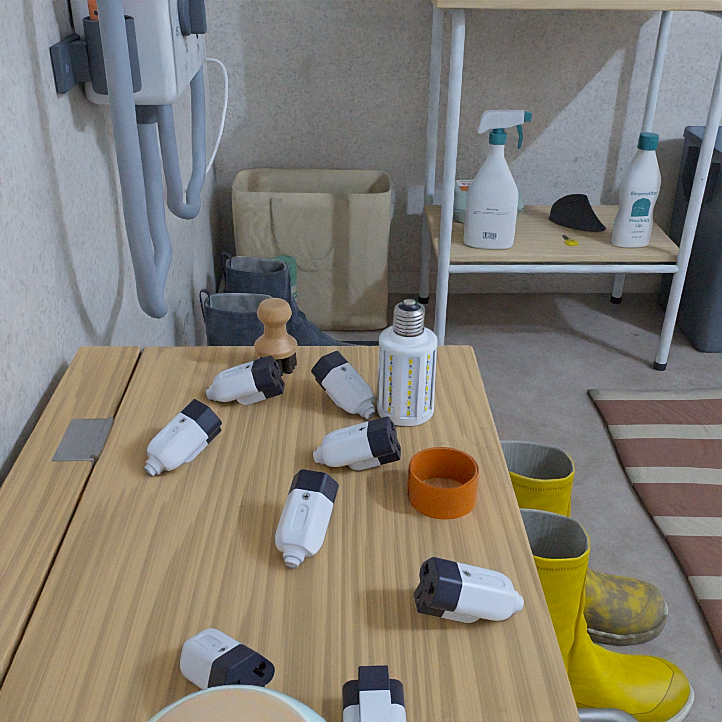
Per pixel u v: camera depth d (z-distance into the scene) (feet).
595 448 4.928
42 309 2.606
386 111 6.071
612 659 3.294
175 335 4.706
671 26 5.847
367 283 5.984
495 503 2.101
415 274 6.668
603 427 5.121
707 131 4.941
